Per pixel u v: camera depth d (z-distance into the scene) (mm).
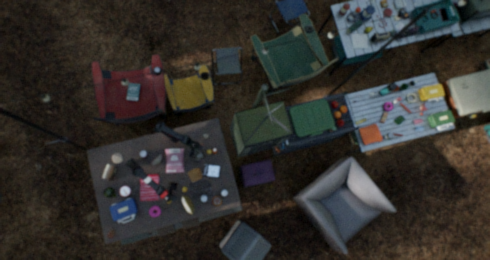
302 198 4232
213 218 4820
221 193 3803
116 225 3788
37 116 4878
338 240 4177
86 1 5188
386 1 4718
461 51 5480
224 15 5309
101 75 4412
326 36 5371
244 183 4655
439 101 4546
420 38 4686
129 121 4176
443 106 4535
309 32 4723
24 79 4946
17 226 4643
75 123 4898
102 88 4393
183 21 5247
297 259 4817
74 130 4882
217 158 3976
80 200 4742
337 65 4959
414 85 4472
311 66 4849
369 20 4678
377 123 4439
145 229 3801
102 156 3892
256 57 5180
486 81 4558
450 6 4787
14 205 4680
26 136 4827
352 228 4460
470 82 4542
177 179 3908
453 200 5101
